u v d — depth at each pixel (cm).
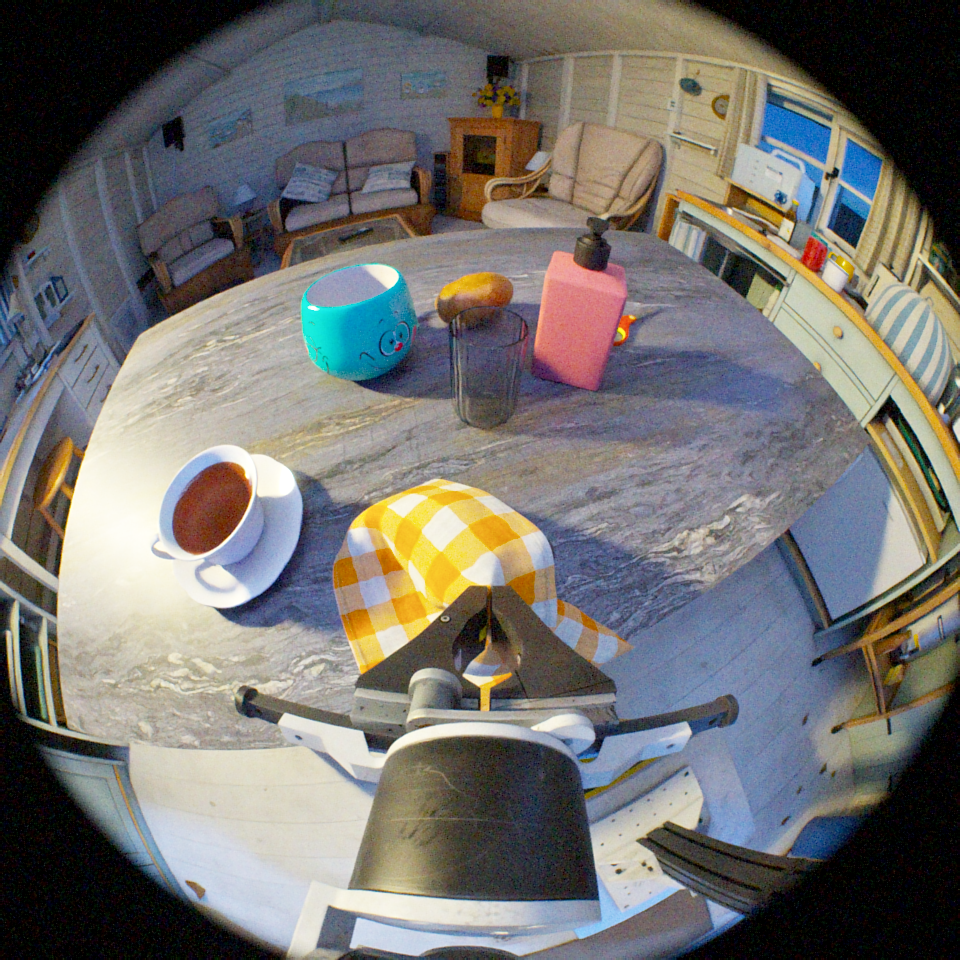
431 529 21.5
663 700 81.5
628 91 114.9
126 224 125.0
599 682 10.5
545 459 33.7
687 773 35.4
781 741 65.5
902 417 58.2
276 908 29.8
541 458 33.8
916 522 45.9
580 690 10.2
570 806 5.5
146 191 136.2
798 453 36.0
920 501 43.7
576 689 10.3
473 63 167.2
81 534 25.5
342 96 165.8
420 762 6.5
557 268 30.4
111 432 35.1
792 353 51.3
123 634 20.6
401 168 209.2
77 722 12.0
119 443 33.9
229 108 123.3
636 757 8.1
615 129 129.3
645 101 111.3
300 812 58.8
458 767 6.1
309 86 142.6
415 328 36.3
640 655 89.8
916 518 42.4
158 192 151.1
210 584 24.1
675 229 99.6
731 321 53.9
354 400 37.4
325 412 36.4
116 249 120.6
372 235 182.0
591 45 94.8
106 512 27.8
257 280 57.7
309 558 27.5
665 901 35.6
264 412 36.5
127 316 156.2
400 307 32.5
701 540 29.2
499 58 152.7
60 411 68.0
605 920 18.9
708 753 37.2
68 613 19.4
